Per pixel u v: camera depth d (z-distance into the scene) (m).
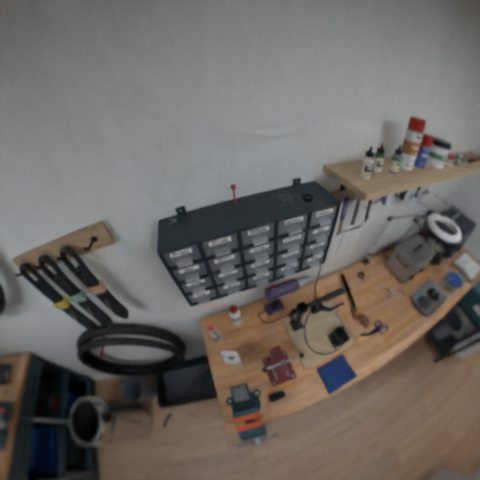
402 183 0.523
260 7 0.274
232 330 0.996
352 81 0.446
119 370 1.163
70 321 0.798
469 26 0.293
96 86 0.301
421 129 0.467
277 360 0.716
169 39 0.287
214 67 0.360
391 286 1.040
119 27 0.233
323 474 0.870
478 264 0.983
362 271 1.153
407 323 0.856
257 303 1.097
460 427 0.781
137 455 1.030
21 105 0.244
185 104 0.404
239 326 1.009
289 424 1.213
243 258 0.604
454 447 0.697
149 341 0.919
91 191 0.463
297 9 0.285
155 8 0.229
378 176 0.559
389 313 0.924
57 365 1.130
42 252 0.491
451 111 0.584
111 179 0.465
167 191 0.548
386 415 1.086
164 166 0.496
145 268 0.721
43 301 0.651
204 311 1.060
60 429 0.829
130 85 0.331
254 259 0.635
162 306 0.919
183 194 0.572
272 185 0.644
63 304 0.613
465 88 0.498
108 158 0.425
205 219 0.569
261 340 0.941
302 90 0.447
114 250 0.620
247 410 0.600
